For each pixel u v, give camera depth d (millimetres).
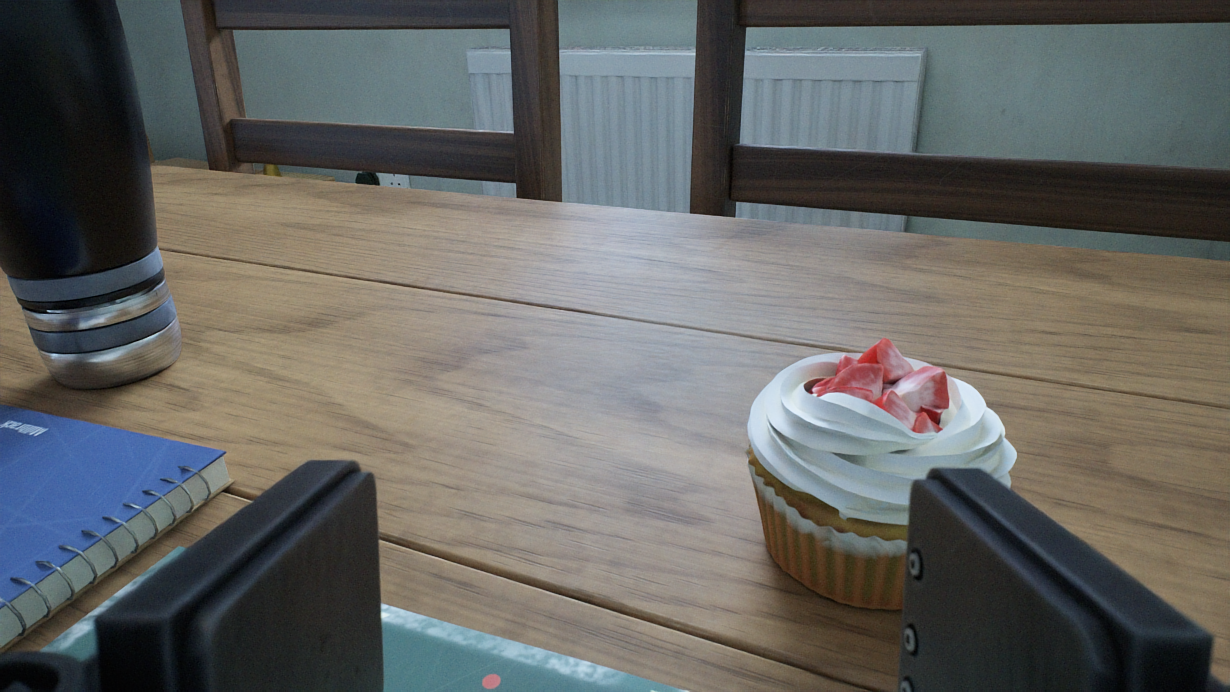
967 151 1402
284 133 819
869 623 198
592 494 250
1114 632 57
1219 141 1249
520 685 184
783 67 1377
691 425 285
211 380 331
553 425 288
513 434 284
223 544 68
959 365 318
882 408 193
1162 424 274
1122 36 1246
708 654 191
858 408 188
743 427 282
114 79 293
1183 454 258
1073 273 401
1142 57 1246
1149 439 266
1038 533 72
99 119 289
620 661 190
